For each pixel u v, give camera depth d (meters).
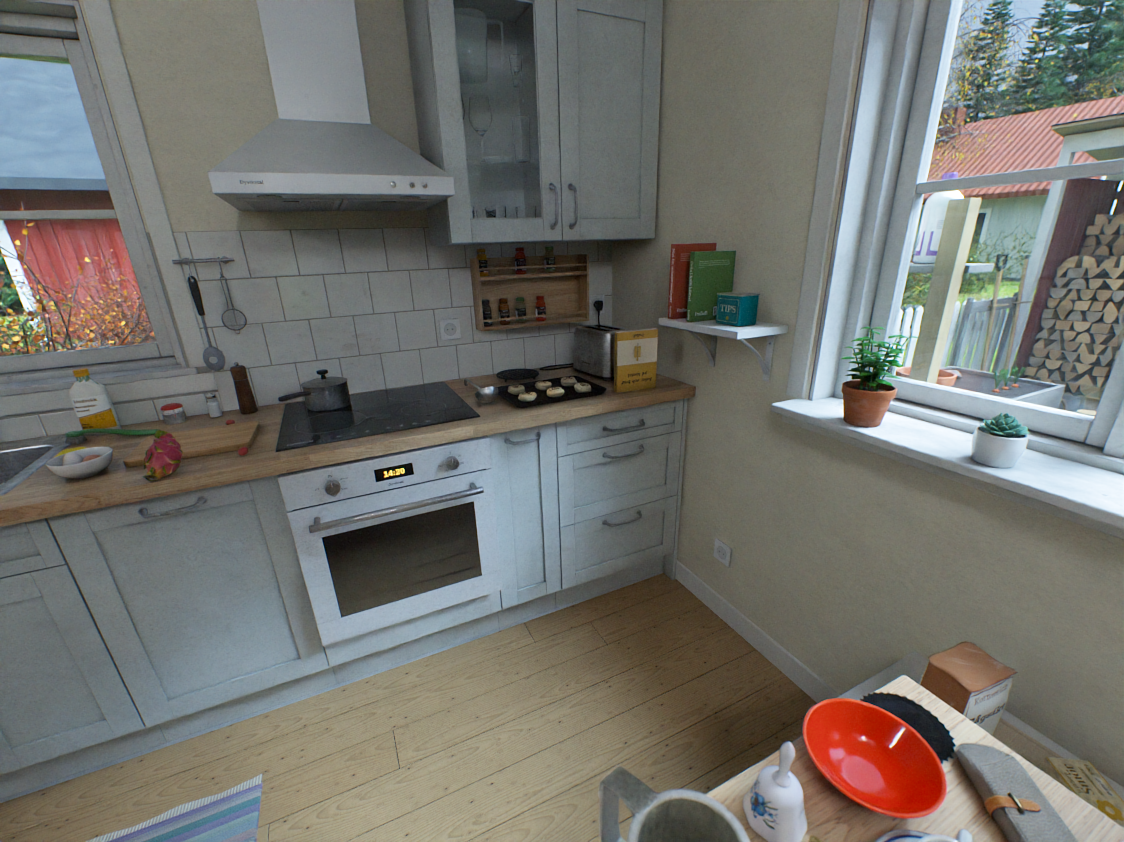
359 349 1.857
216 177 1.147
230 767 1.420
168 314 1.576
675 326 1.565
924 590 1.193
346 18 1.344
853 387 1.220
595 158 1.684
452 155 1.483
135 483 1.166
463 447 1.488
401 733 1.511
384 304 1.844
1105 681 0.908
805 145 1.265
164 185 1.471
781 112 1.309
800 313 1.360
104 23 1.303
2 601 1.141
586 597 2.063
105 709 1.317
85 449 1.259
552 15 1.478
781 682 1.641
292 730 1.530
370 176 1.282
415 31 1.497
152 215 1.473
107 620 1.252
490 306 2.016
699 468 1.903
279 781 1.378
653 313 1.991
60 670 1.247
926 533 1.165
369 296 1.813
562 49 1.521
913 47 1.102
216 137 1.488
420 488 1.469
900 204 1.211
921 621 1.214
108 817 1.293
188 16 1.377
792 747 0.547
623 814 1.271
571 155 1.638
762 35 1.317
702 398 1.813
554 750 1.444
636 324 2.115
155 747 1.472
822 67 1.186
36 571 1.153
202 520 1.284
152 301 1.654
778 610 1.655
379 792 1.343
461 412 1.591
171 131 1.439
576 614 1.987
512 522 1.712
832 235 1.245
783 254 1.387
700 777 1.354
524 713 1.564
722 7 1.416
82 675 1.273
